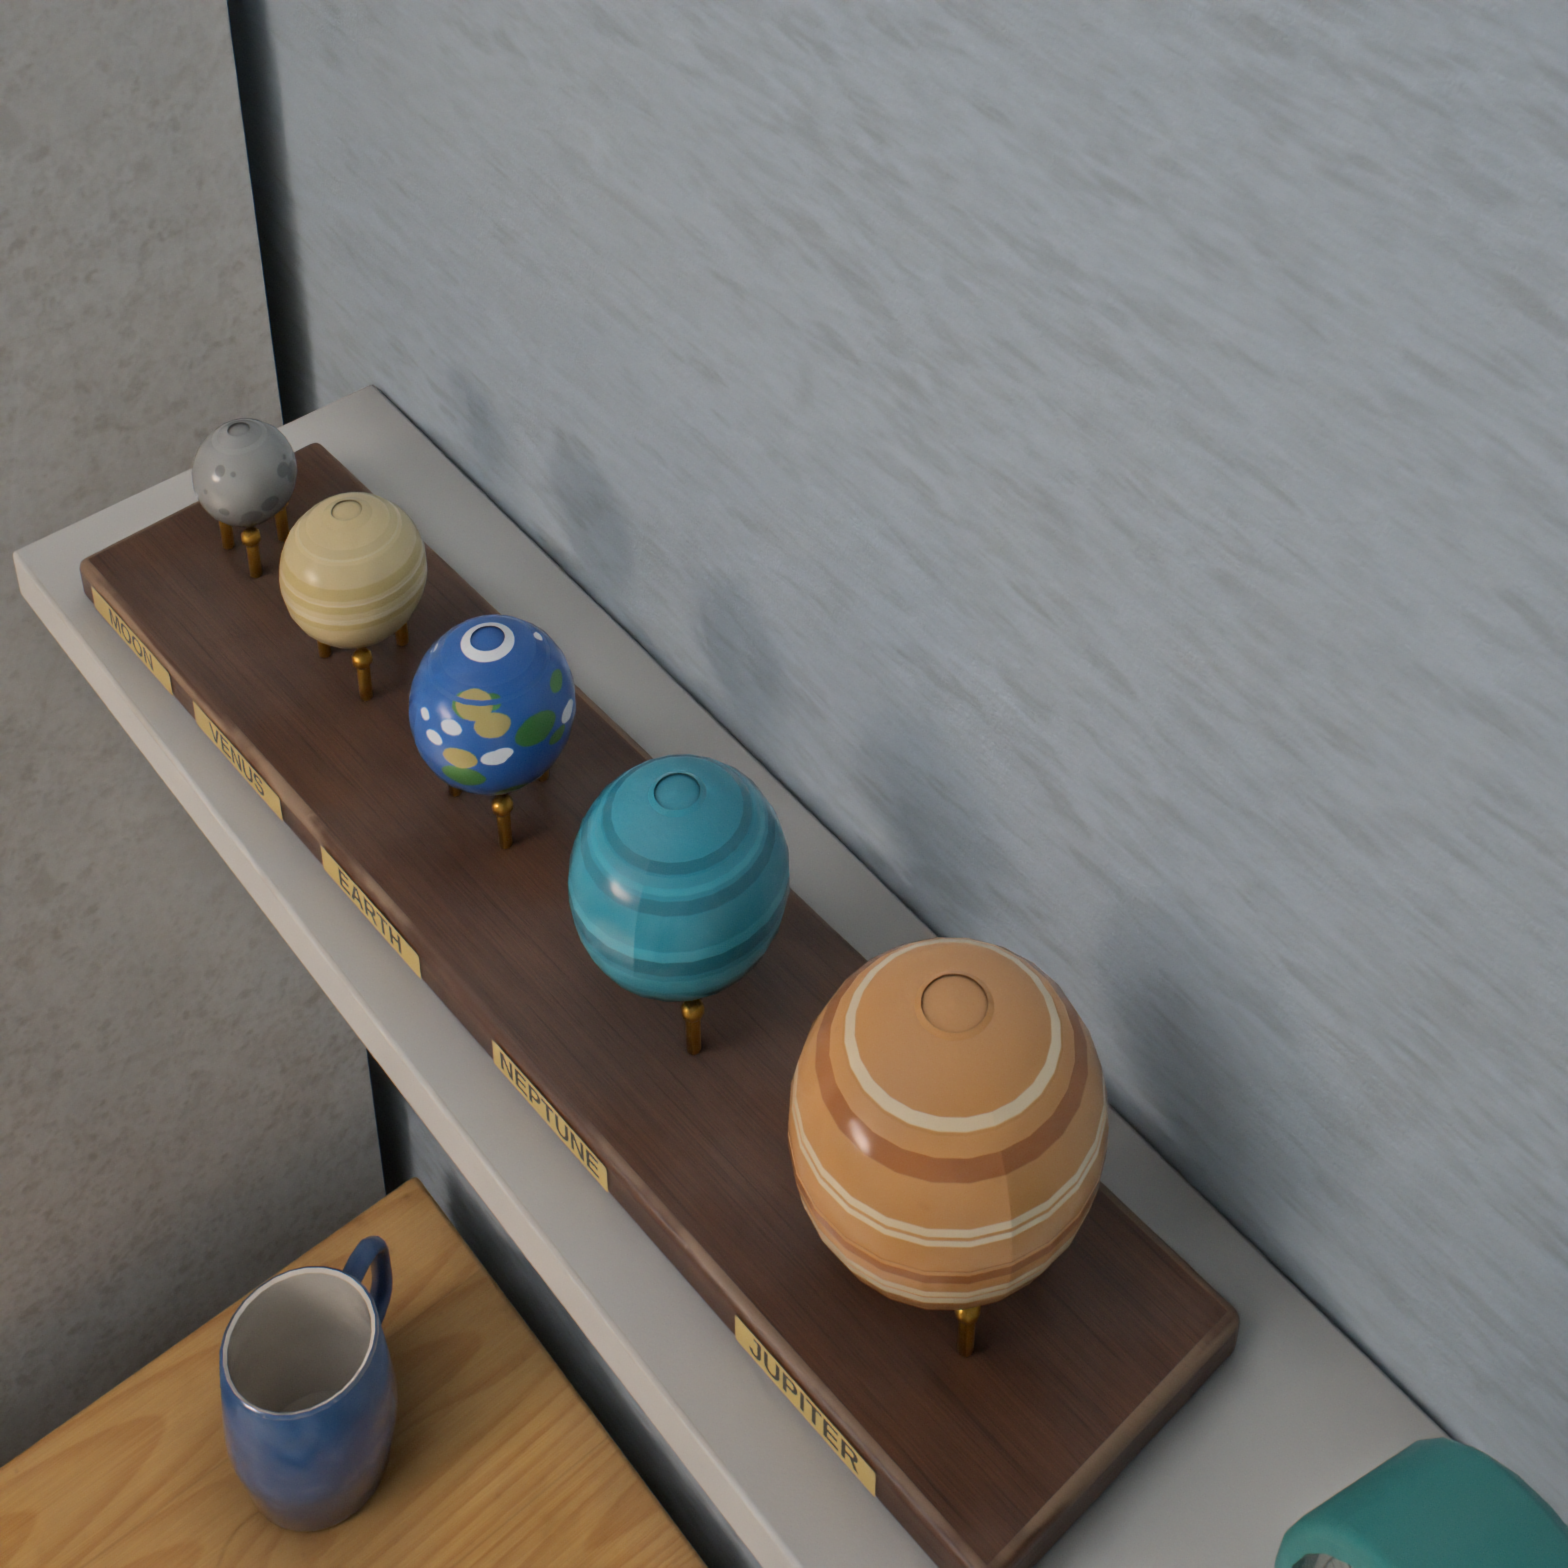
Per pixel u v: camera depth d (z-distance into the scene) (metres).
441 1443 1.210
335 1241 1.298
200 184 1.028
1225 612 0.652
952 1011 0.650
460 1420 1.220
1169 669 0.680
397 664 0.895
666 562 0.901
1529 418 0.544
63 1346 1.254
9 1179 1.179
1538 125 0.515
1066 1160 0.644
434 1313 1.267
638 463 0.893
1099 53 0.618
